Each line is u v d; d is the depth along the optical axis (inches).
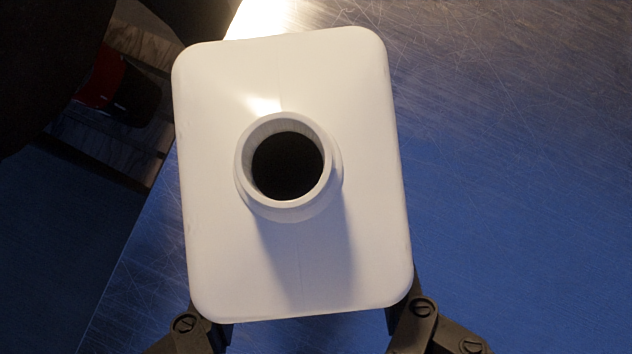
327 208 4.98
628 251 12.11
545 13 12.61
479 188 12.30
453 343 6.11
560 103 12.42
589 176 12.27
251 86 5.25
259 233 5.02
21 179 47.75
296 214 4.86
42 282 46.95
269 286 5.21
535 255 12.15
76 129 39.01
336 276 5.19
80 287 46.84
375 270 5.17
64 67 20.44
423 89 12.52
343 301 5.29
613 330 11.97
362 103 5.21
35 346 46.50
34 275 47.01
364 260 5.14
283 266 5.14
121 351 12.19
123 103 32.85
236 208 5.03
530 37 12.57
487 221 12.24
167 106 38.99
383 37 12.65
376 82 5.32
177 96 5.42
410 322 6.23
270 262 5.12
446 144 12.41
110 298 12.29
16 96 18.30
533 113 12.42
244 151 4.33
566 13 12.60
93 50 21.97
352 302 5.29
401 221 5.27
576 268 12.10
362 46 5.40
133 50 39.40
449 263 12.18
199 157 5.25
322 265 5.14
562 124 12.38
